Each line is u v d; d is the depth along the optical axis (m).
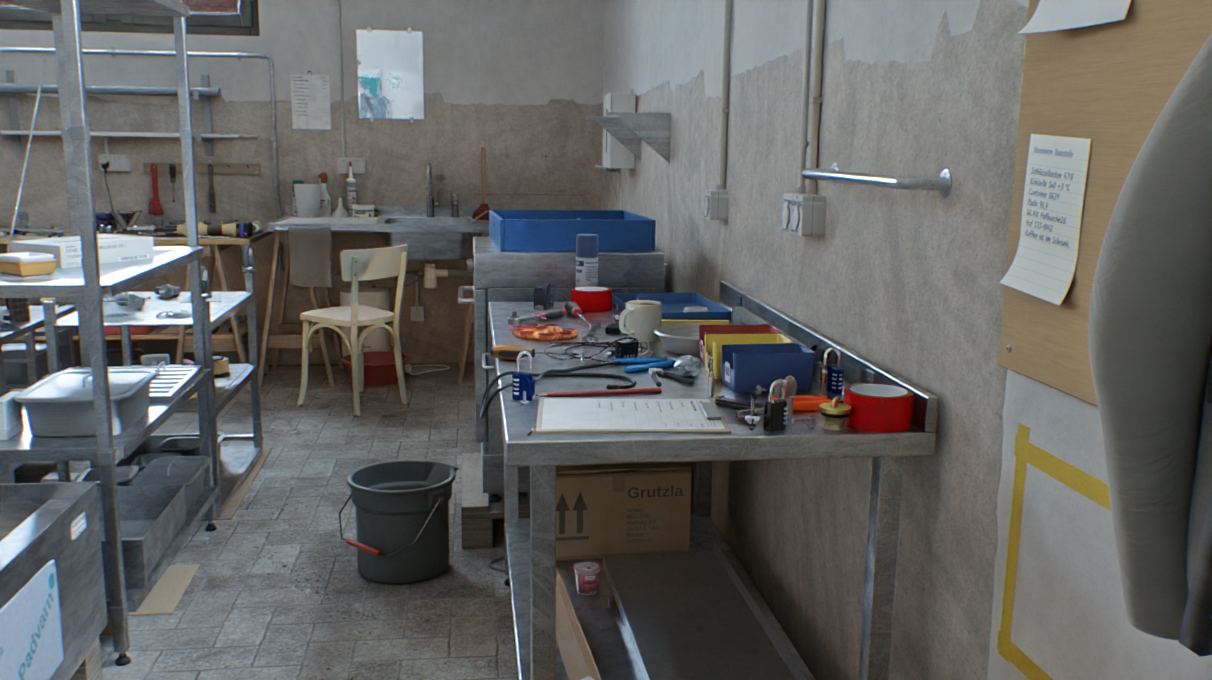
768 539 2.866
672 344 2.393
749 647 2.378
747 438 1.736
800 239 2.557
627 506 2.930
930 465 1.847
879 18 2.056
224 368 4.251
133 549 2.782
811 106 2.400
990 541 1.636
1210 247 0.882
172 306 4.003
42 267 2.707
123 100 5.949
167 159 6.037
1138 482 0.975
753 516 3.017
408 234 5.732
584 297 2.962
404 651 2.826
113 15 5.995
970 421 1.697
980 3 1.647
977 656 1.683
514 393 1.956
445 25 6.098
